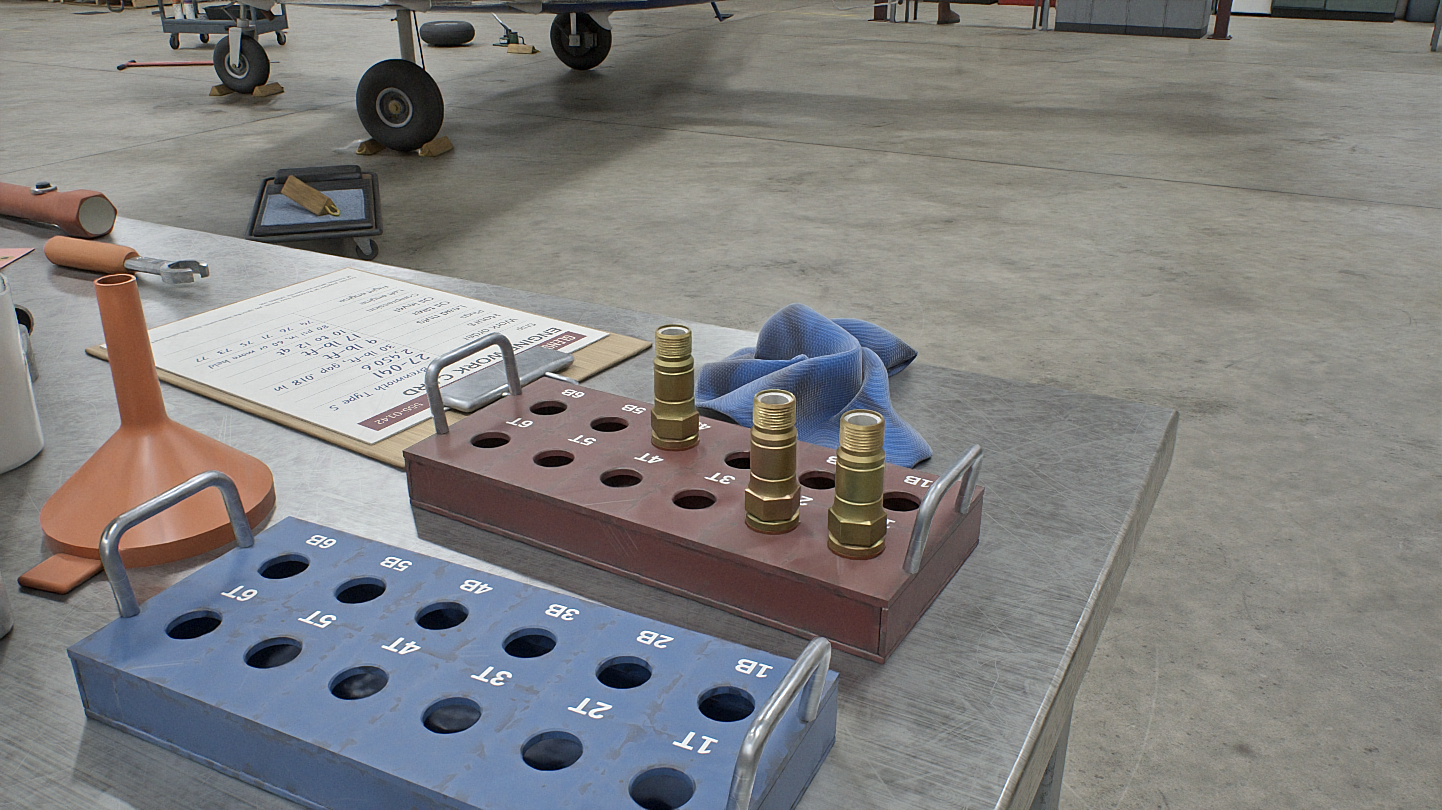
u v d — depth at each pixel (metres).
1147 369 3.222
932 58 8.842
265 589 0.488
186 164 5.571
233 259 1.023
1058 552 0.575
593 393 0.674
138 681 0.436
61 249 0.988
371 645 0.452
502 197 4.982
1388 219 4.639
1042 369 3.223
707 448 0.608
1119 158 5.661
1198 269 4.048
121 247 0.971
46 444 0.687
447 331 0.844
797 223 4.598
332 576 0.497
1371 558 2.324
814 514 0.545
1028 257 4.179
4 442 0.646
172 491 0.486
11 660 0.497
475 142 6.030
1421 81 7.802
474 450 0.607
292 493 0.632
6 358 0.634
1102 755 1.802
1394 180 5.239
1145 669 1.998
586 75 8.096
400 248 4.293
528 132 6.267
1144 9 10.014
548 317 0.876
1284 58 8.814
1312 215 4.696
